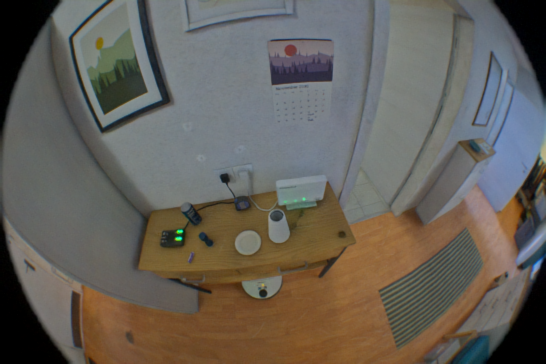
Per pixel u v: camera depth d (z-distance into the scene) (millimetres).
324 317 998
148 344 706
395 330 765
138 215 767
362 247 1380
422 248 1227
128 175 604
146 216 834
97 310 745
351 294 1099
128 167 575
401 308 891
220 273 630
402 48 881
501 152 936
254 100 514
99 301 846
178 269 572
